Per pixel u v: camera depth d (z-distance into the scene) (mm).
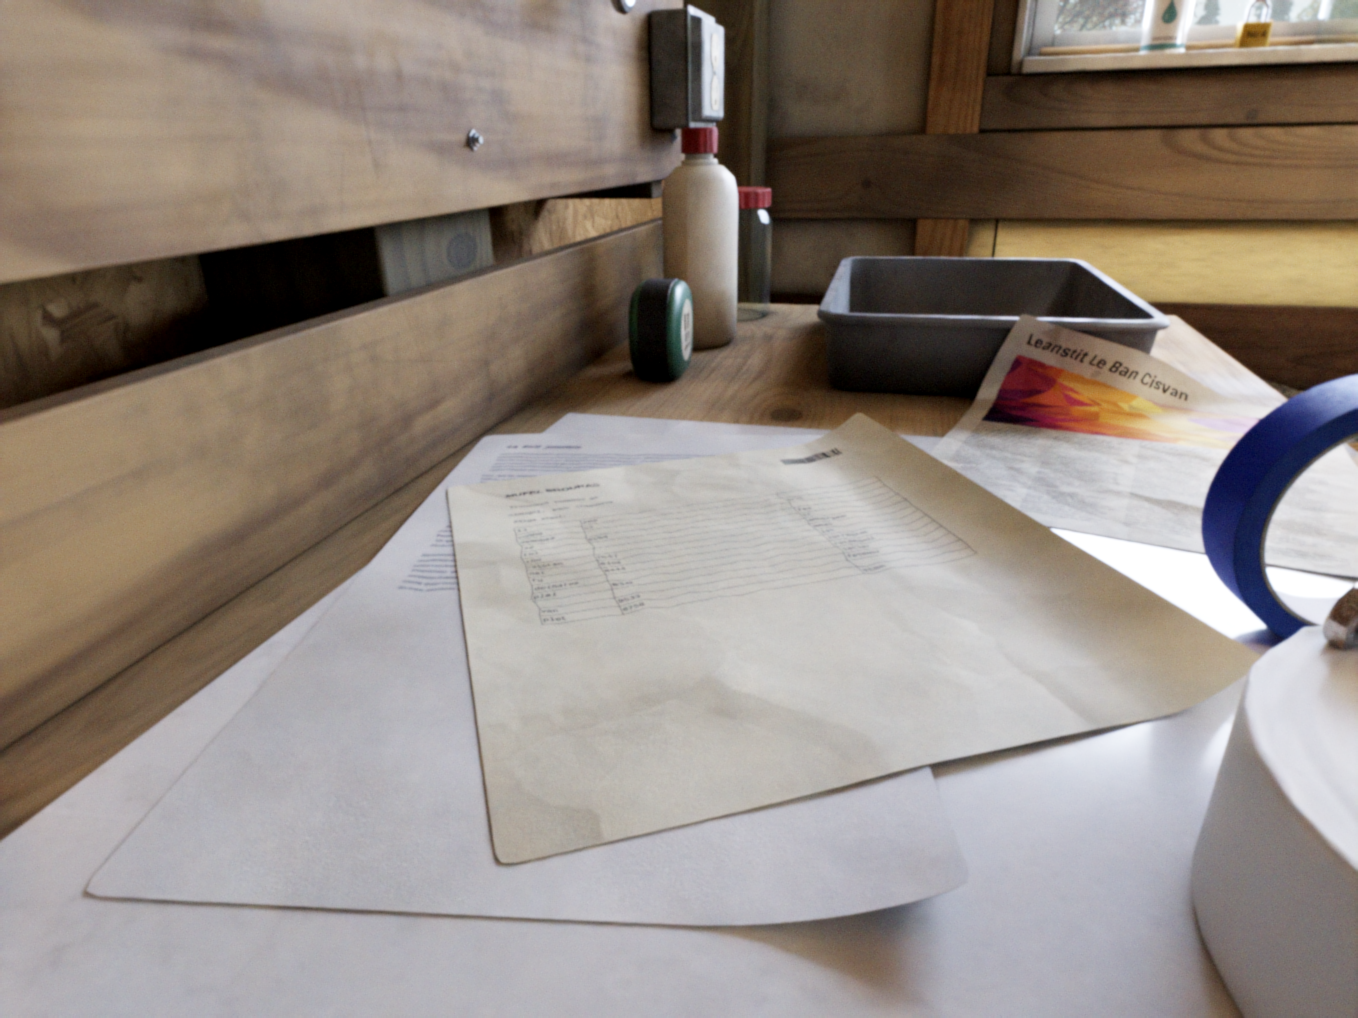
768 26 1498
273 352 376
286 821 242
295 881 222
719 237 754
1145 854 226
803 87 1540
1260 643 318
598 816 241
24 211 267
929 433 555
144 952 204
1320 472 473
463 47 502
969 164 1496
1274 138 1365
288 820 242
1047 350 596
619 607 349
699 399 638
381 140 435
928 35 1458
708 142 739
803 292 1680
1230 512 299
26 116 265
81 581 297
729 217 754
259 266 514
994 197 1505
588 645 323
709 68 834
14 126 261
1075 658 310
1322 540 395
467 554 397
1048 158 1460
